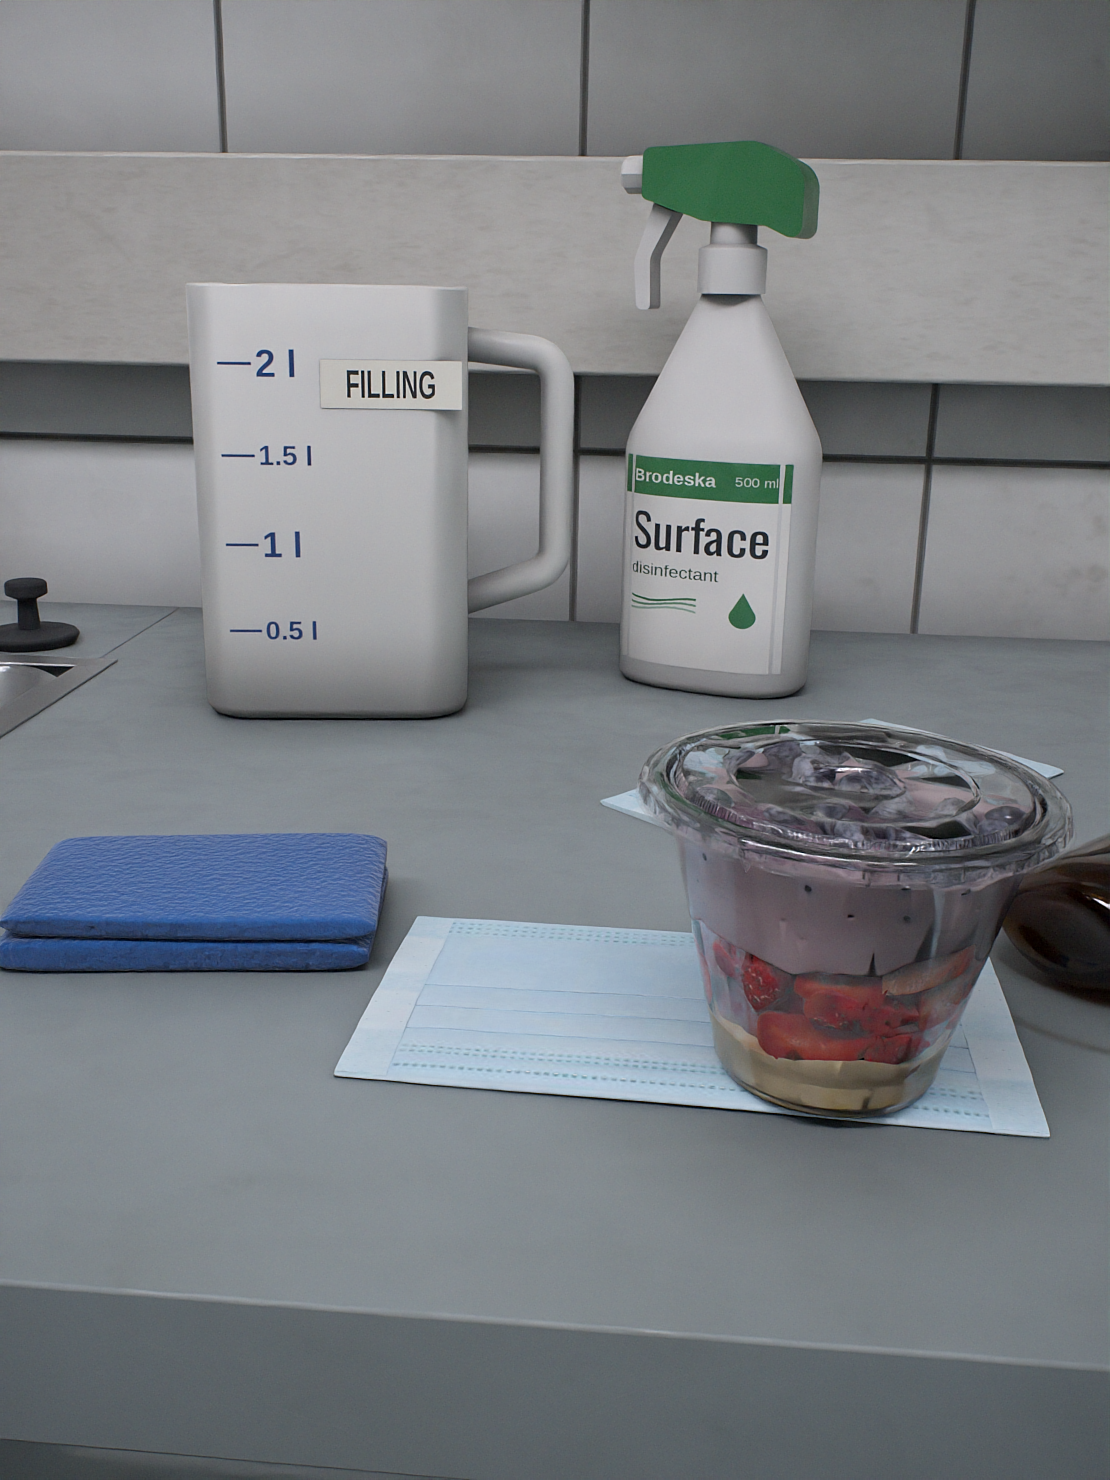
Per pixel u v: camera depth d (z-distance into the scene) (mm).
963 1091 366
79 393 863
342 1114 355
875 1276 300
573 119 794
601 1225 315
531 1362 288
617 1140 346
